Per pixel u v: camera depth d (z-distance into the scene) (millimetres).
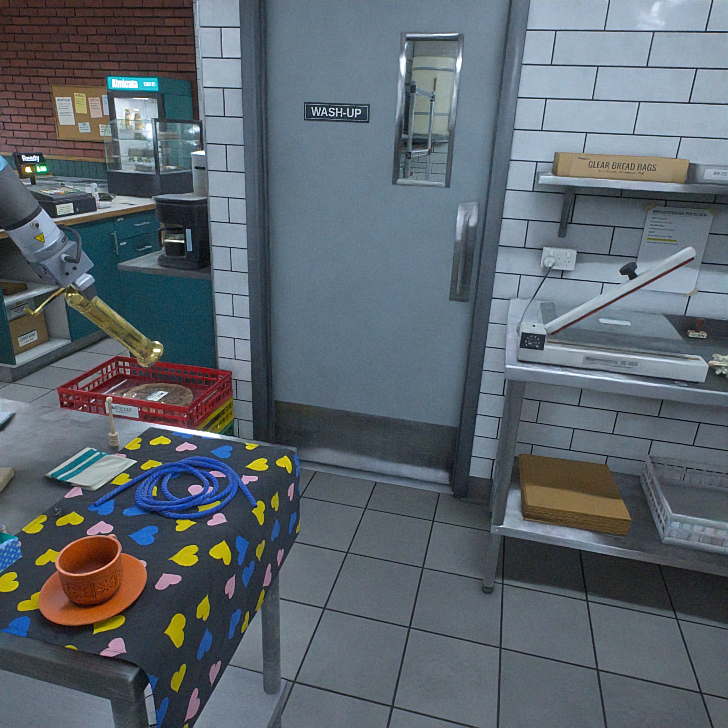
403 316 2488
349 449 2791
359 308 2523
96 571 780
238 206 2409
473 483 2610
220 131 2316
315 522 2448
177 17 6147
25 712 1383
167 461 1176
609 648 1905
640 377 1713
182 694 825
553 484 2156
